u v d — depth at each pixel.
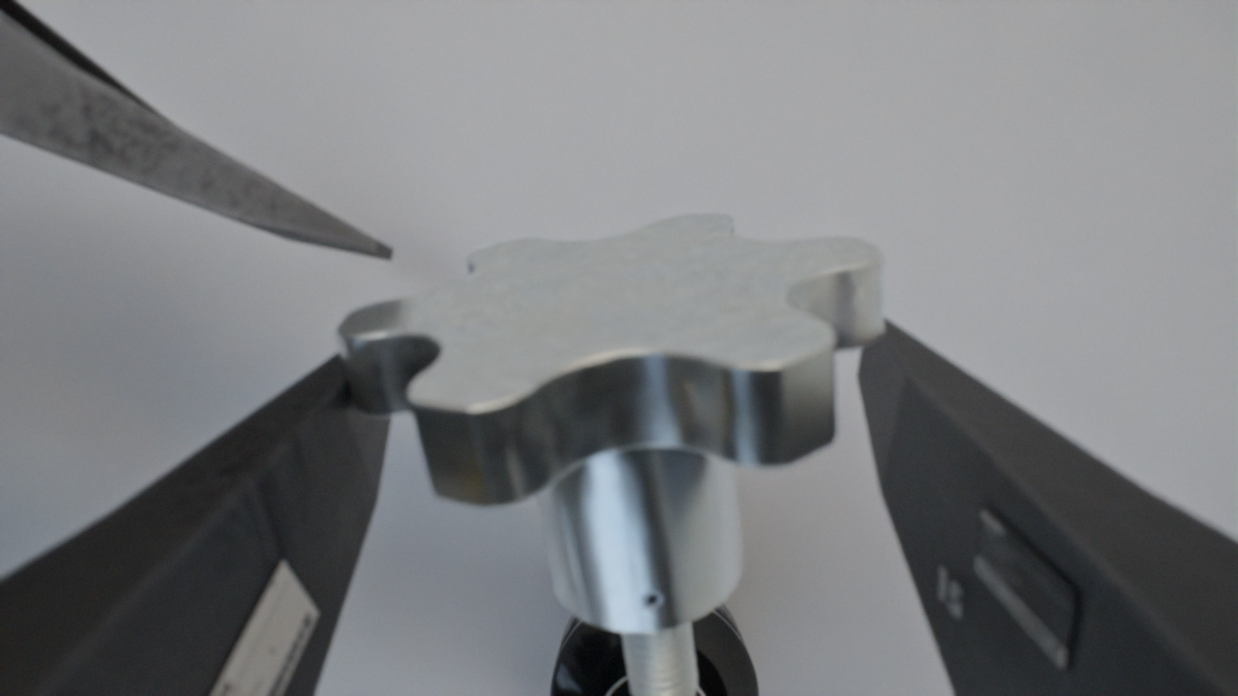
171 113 0.216
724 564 0.093
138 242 0.216
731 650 0.185
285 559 0.078
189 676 0.065
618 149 0.213
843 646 0.208
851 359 0.209
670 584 0.089
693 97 0.212
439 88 0.214
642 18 0.213
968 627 0.077
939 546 0.081
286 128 0.215
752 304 0.076
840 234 0.210
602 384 0.070
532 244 0.109
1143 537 0.059
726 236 0.100
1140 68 0.209
